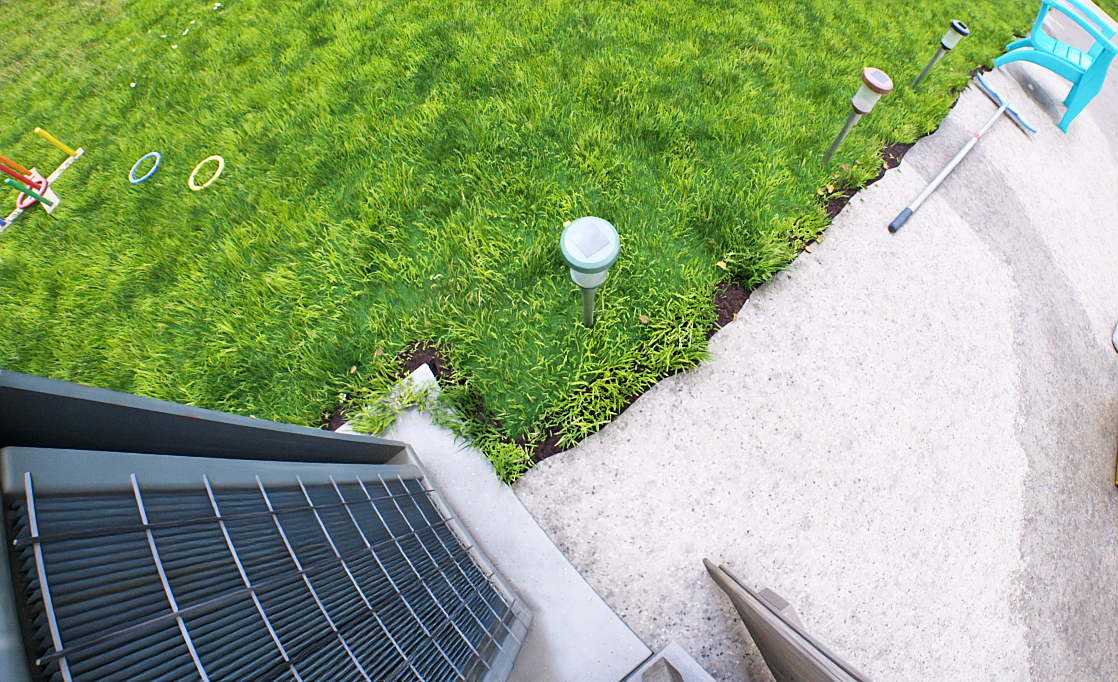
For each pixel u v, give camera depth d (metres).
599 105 1.141
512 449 0.735
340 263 0.841
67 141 0.817
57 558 0.092
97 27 1.132
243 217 0.854
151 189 0.833
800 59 1.404
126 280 0.706
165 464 0.175
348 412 0.723
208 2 1.263
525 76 1.159
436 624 0.362
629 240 0.997
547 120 1.102
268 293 0.780
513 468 0.719
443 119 1.085
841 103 1.342
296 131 0.979
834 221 1.112
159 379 0.650
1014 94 1.793
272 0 1.259
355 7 1.288
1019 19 2.496
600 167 1.058
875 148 1.260
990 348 1.021
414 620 0.327
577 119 1.106
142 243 0.771
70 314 0.625
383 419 0.724
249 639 0.161
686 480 0.783
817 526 0.769
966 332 1.030
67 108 0.907
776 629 0.364
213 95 1.005
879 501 0.804
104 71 0.998
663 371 0.865
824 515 0.781
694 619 0.665
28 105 0.870
